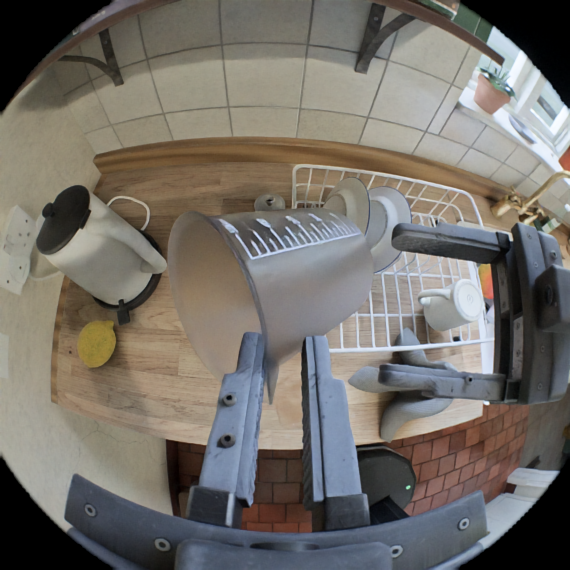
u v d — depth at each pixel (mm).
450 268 472
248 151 526
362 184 336
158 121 440
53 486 213
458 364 428
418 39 233
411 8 96
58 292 421
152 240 453
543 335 80
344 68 337
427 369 106
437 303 393
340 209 363
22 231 266
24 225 269
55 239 231
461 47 206
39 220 253
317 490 53
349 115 446
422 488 1044
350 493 51
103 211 291
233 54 310
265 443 370
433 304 405
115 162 506
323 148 514
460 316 342
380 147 525
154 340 413
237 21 239
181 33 243
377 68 324
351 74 348
